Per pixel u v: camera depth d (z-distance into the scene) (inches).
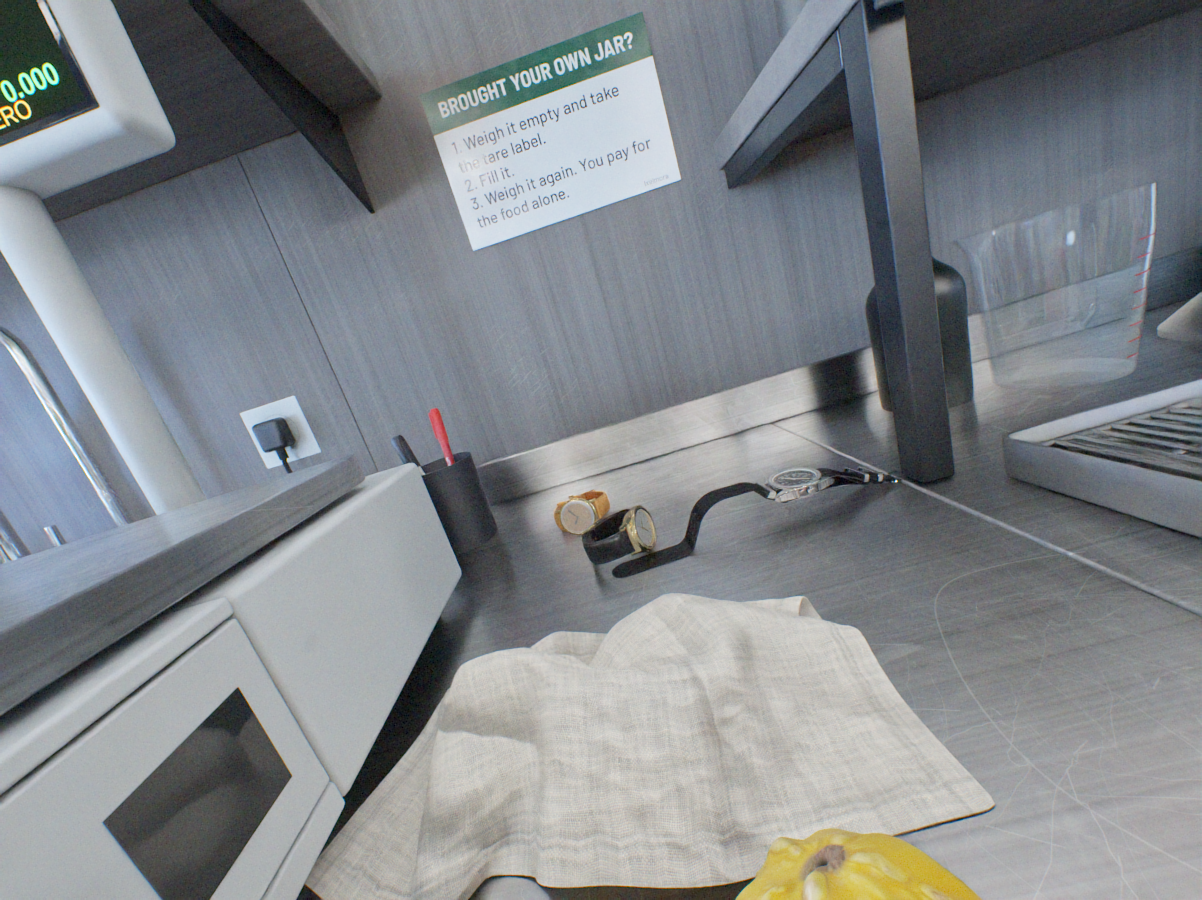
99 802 4.33
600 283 20.61
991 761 5.63
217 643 5.91
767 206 19.79
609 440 21.99
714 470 18.09
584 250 20.25
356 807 7.88
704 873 5.00
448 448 19.17
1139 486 8.45
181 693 5.31
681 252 20.27
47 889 3.84
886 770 5.85
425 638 10.90
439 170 19.45
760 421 21.74
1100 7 14.50
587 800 5.68
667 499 16.74
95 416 22.21
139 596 5.52
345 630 8.30
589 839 5.47
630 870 5.24
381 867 6.62
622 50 18.25
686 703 6.16
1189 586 7.05
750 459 18.03
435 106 18.76
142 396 12.16
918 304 11.08
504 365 21.55
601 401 21.98
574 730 6.12
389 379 21.73
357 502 9.97
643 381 21.73
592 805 5.65
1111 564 7.89
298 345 21.33
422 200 19.75
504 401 21.99
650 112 18.80
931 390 11.61
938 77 16.28
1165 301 20.32
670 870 5.09
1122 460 9.85
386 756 8.81
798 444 17.99
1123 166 19.37
